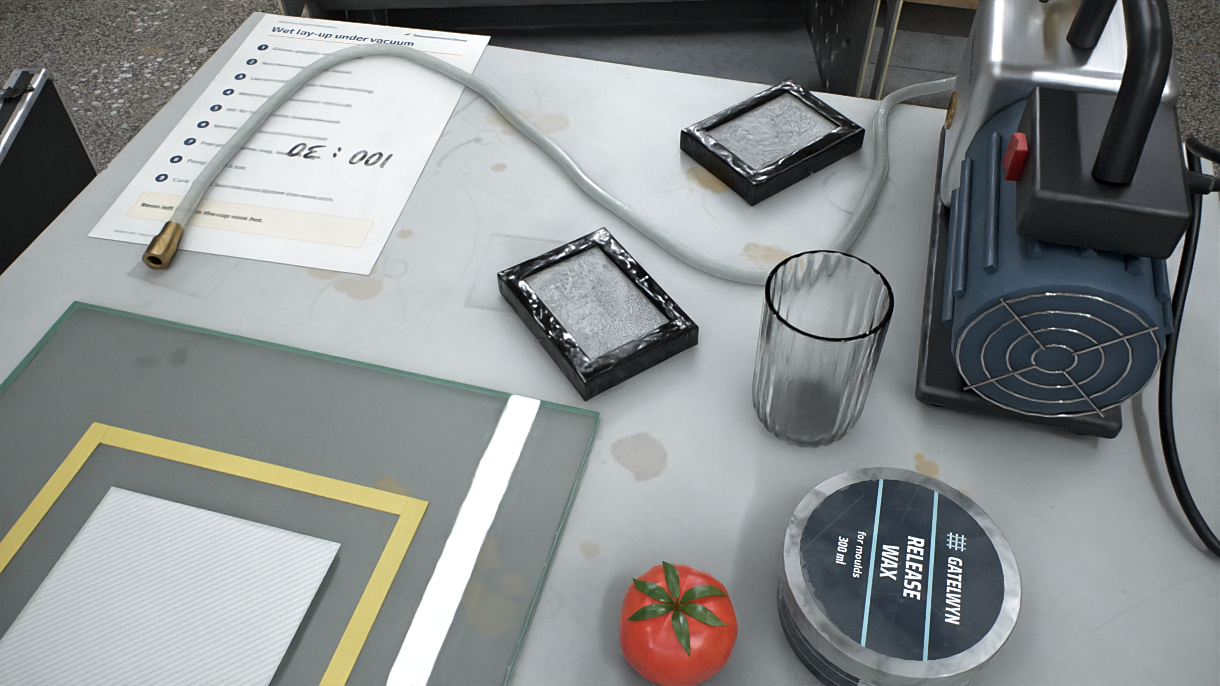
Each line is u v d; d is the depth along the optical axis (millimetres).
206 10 2521
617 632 490
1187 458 551
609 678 475
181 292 653
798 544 466
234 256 674
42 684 473
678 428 571
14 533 527
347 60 829
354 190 717
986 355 510
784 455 557
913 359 602
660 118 768
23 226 1577
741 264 659
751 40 1467
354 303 643
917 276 648
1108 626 487
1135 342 476
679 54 1447
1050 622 489
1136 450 555
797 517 476
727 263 660
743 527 528
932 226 651
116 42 2430
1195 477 543
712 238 677
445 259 669
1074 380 501
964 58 664
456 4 1144
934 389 557
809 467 552
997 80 569
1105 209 449
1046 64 563
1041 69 562
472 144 751
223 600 499
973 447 558
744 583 506
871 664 427
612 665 479
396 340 621
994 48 577
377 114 778
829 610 444
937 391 557
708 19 1502
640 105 780
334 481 544
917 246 667
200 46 2412
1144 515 528
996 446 559
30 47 2422
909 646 432
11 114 1580
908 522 472
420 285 653
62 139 1713
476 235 684
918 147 737
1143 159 466
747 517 531
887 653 430
